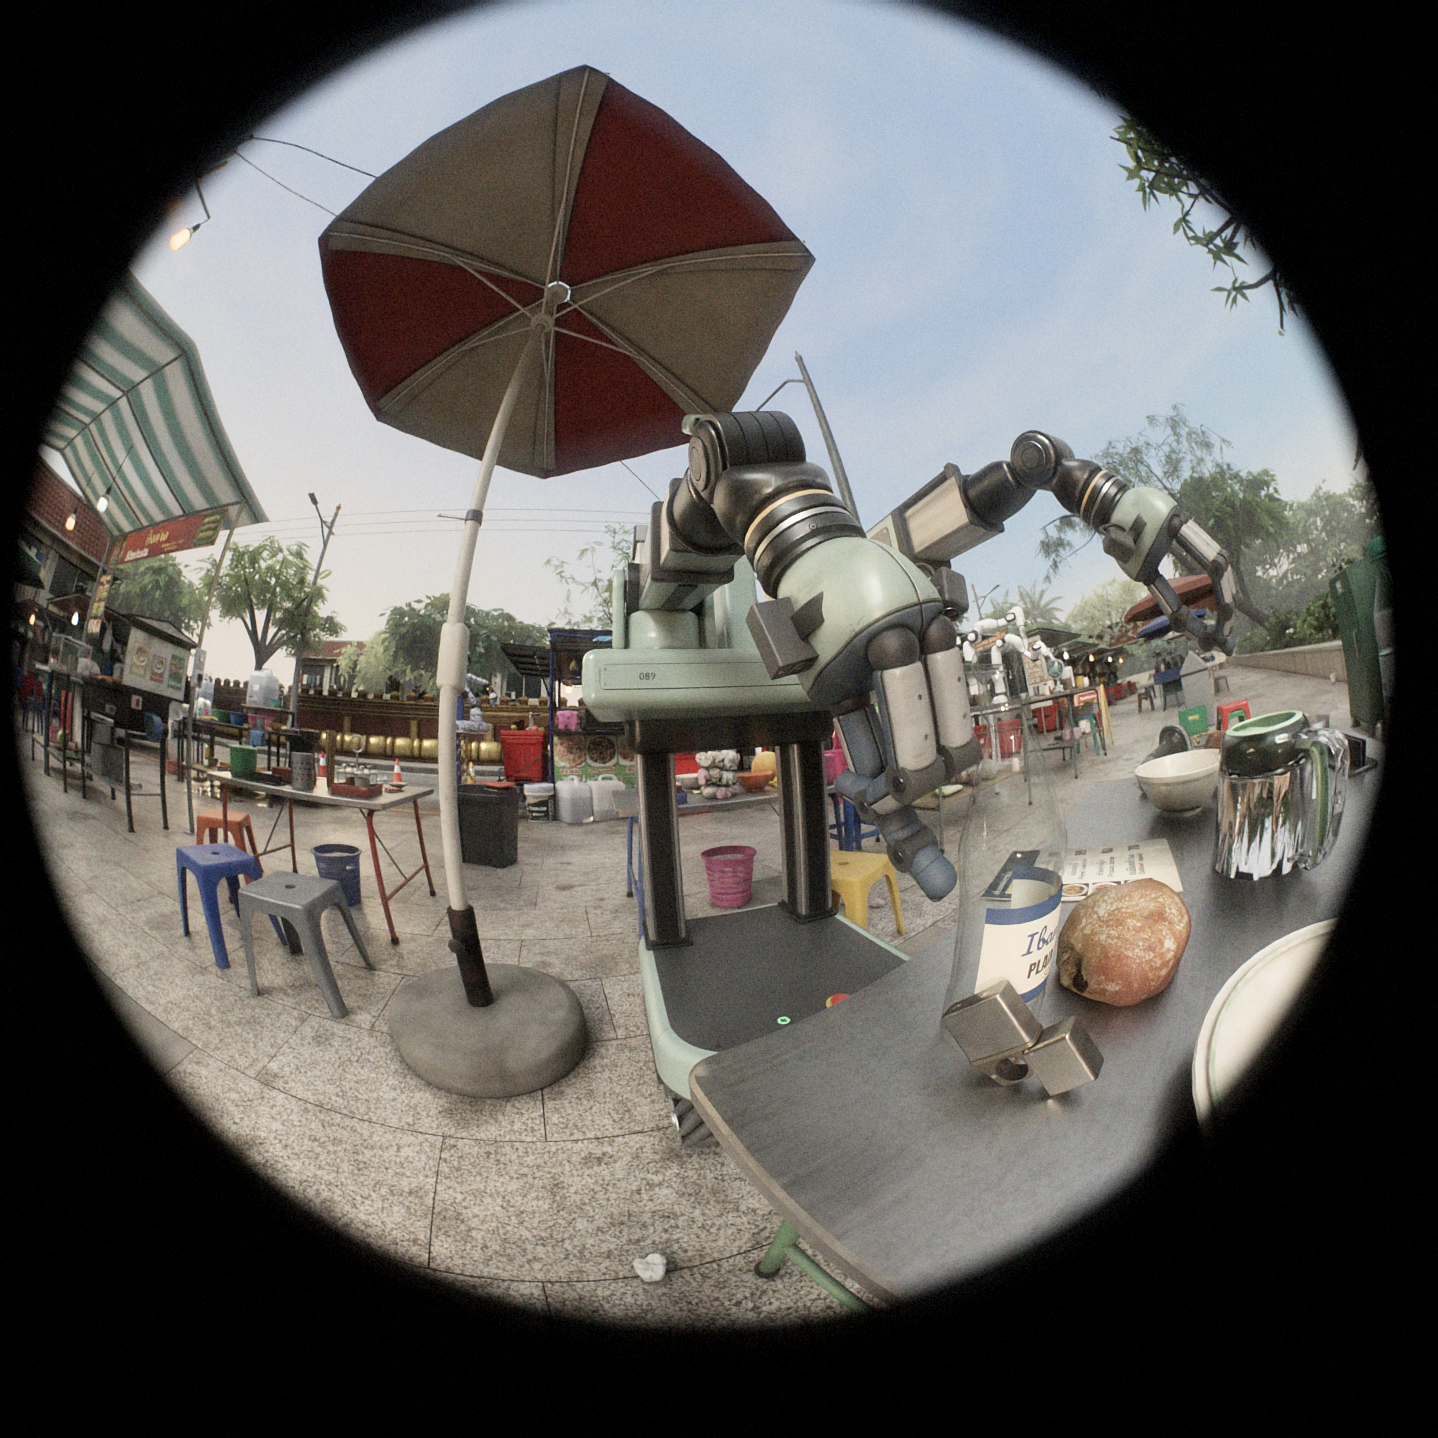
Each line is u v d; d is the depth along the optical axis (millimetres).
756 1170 53
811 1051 132
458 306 981
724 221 771
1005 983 92
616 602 624
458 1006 475
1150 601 3485
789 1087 105
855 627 131
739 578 791
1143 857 177
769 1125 80
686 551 318
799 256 886
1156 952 58
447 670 693
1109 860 211
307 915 423
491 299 1030
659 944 659
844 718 175
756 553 182
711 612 653
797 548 163
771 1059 130
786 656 150
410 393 1270
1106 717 2886
